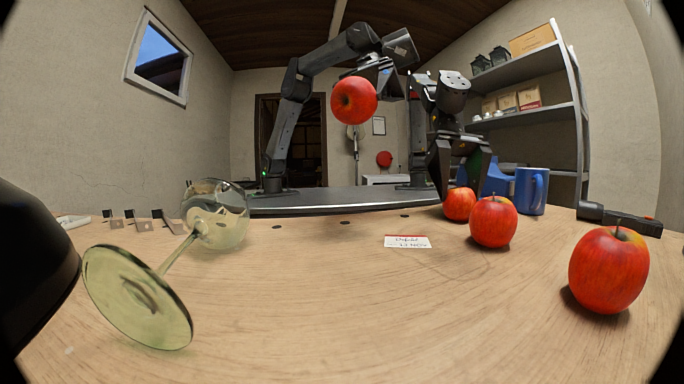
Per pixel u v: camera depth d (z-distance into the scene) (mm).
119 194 600
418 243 206
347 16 1411
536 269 100
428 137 2184
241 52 1836
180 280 117
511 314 69
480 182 258
